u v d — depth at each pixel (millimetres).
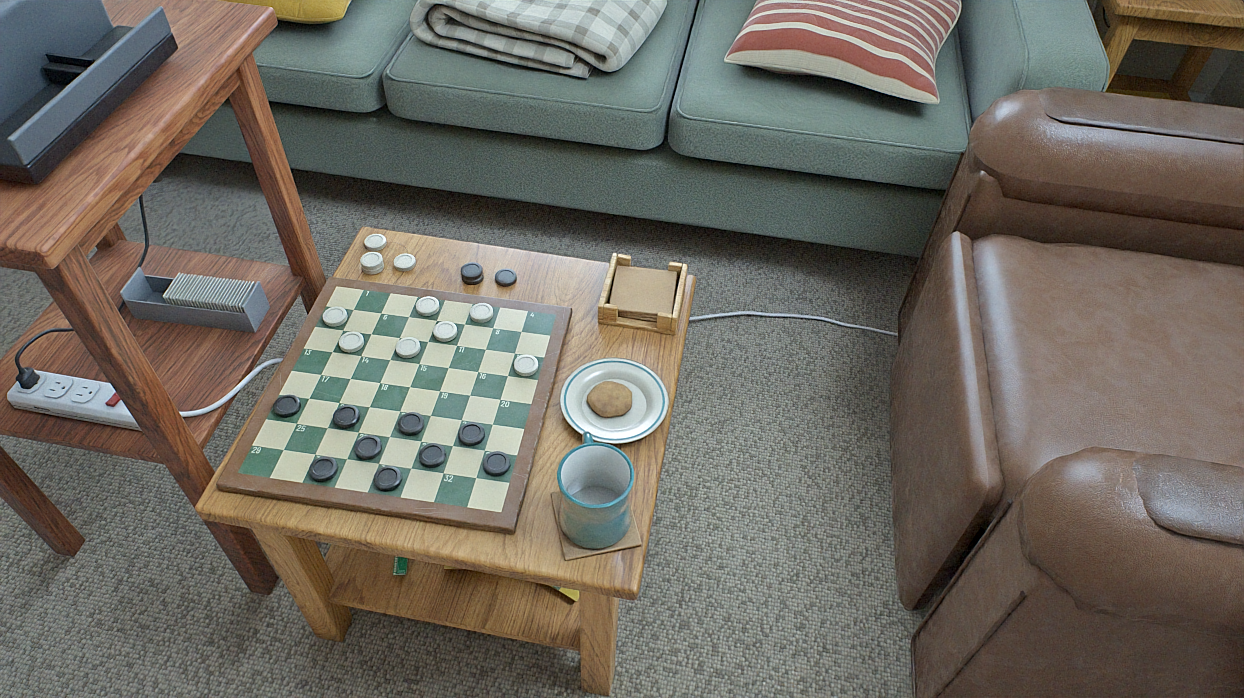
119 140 877
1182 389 1108
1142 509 811
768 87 1611
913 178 1567
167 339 1255
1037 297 1216
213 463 1539
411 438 1048
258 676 1291
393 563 1278
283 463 1019
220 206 2009
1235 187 1235
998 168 1293
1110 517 817
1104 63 1397
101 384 1159
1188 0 1656
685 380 1694
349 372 1114
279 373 1110
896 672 1319
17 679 1279
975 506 1058
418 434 1052
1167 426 1068
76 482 1506
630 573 952
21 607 1353
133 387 969
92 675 1286
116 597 1368
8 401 1174
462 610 1232
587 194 1777
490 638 1338
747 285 1877
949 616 1131
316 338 1152
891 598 1399
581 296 1237
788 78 1628
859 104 1584
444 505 987
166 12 1052
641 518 998
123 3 1064
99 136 880
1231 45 1698
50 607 1354
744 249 1955
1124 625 887
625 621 1362
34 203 808
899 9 1607
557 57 1592
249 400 1635
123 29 964
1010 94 1315
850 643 1347
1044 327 1175
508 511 984
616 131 1612
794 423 1630
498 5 1599
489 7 1588
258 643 1324
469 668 1307
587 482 999
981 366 1163
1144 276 1249
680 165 1683
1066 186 1280
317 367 1119
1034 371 1124
